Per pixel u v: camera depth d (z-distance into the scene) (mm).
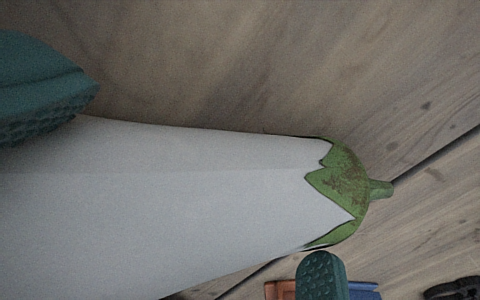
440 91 119
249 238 86
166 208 75
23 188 67
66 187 69
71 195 69
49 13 91
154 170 77
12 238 66
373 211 178
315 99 115
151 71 100
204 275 89
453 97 122
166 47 96
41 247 67
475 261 248
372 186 126
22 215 66
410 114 126
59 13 90
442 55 108
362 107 120
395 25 99
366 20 96
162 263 78
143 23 91
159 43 95
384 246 213
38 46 65
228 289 238
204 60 99
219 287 232
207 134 92
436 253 230
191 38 94
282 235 91
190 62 99
